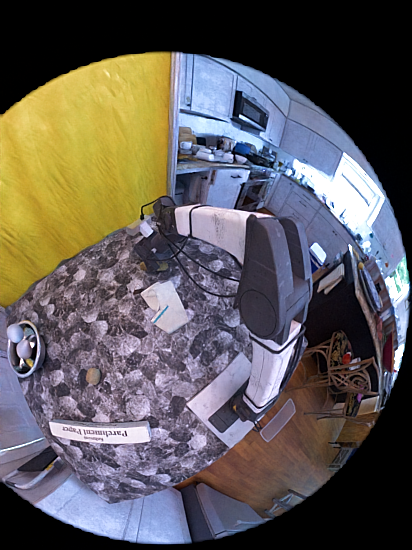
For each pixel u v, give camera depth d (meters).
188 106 0.451
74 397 0.336
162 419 0.327
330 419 0.562
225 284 0.522
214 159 0.828
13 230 0.290
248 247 0.118
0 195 0.171
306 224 1.614
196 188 1.037
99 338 0.427
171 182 0.553
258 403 0.195
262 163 1.095
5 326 0.667
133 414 0.330
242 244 0.140
